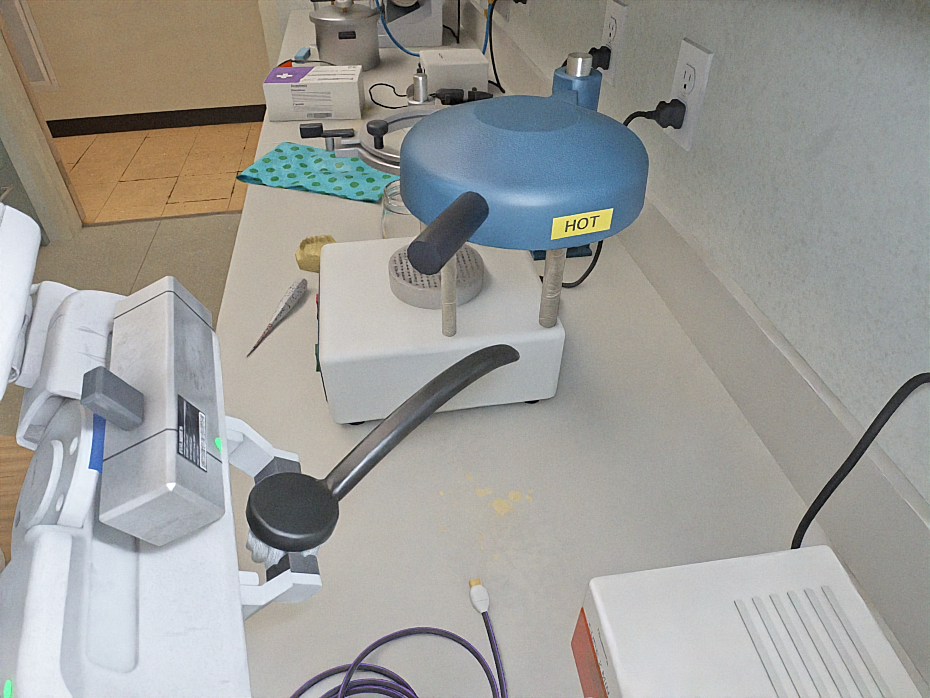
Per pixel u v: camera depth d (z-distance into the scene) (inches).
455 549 20.26
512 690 16.85
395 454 23.35
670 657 13.24
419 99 23.17
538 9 47.88
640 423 24.69
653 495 21.99
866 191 18.22
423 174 12.23
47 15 120.36
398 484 22.28
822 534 20.72
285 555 10.06
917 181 16.37
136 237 101.32
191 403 7.26
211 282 91.14
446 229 10.51
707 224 27.45
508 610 18.66
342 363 21.74
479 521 21.11
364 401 23.20
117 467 6.52
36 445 8.98
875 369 18.67
